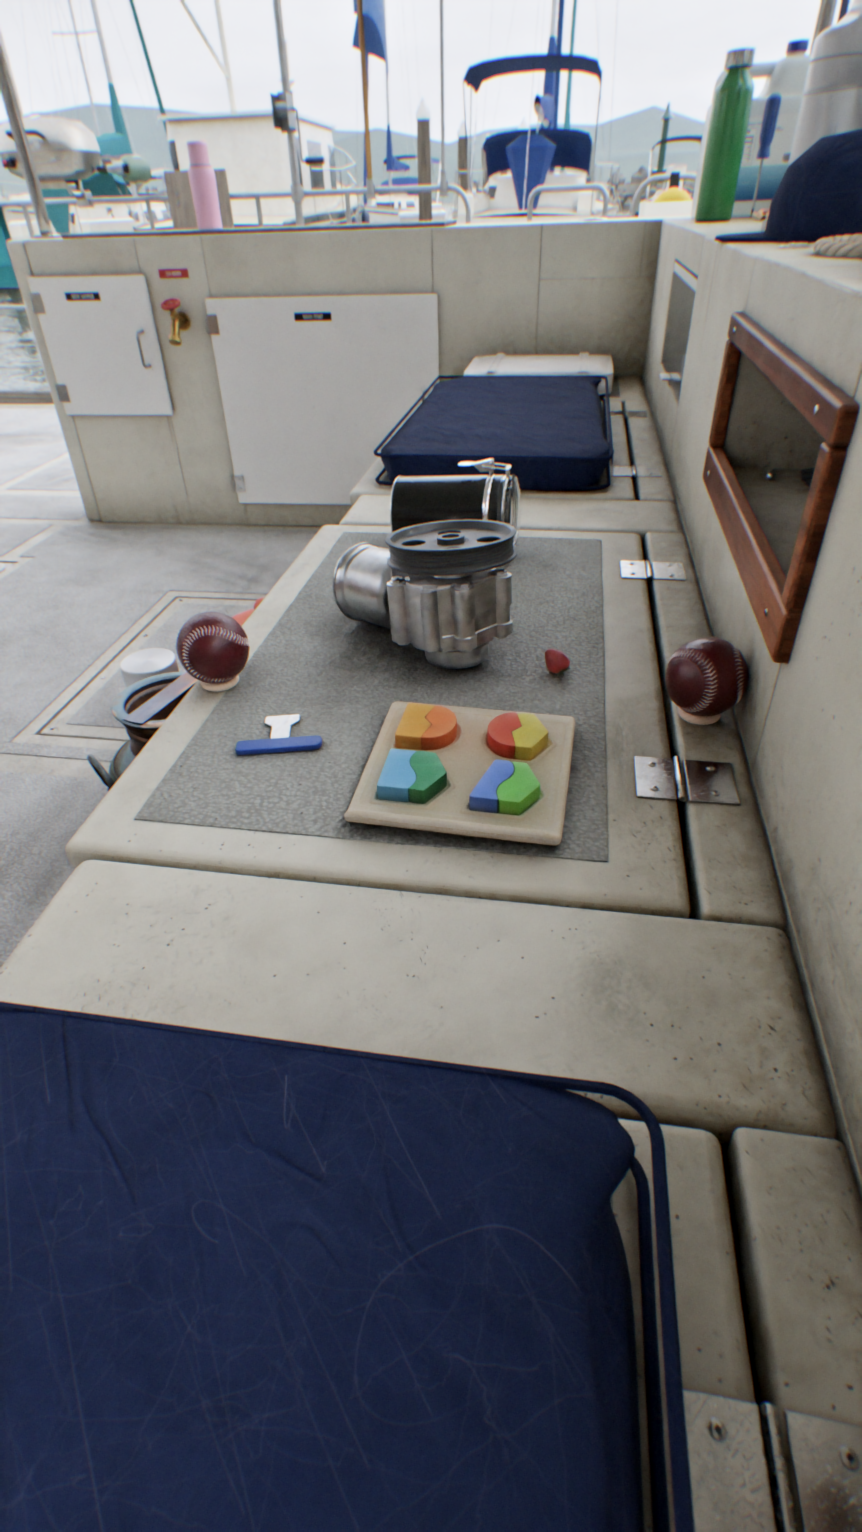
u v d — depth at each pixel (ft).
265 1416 0.913
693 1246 1.241
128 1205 1.114
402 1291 1.015
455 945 1.761
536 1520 0.837
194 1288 1.024
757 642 2.281
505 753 2.231
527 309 6.981
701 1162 1.348
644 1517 0.992
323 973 1.708
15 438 12.460
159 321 7.552
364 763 2.330
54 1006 1.657
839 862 1.517
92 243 7.249
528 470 4.335
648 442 5.217
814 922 1.628
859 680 1.490
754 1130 1.393
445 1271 1.034
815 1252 1.228
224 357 7.602
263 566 7.647
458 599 2.511
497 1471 0.867
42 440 12.288
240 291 7.279
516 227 6.635
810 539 1.772
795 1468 1.020
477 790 2.069
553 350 7.141
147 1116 1.237
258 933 1.807
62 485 10.200
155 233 7.212
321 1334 0.977
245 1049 1.333
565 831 2.055
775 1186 1.311
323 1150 1.184
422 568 2.462
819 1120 1.405
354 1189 1.130
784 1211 1.279
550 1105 1.234
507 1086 1.265
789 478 2.997
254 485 8.326
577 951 1.735
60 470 10.804
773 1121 1.411
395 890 1.923
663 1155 1.165
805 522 1.775
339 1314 0.994
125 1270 1.044
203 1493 0.862
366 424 7.760
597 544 3.713
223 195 12.048
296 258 7.043
